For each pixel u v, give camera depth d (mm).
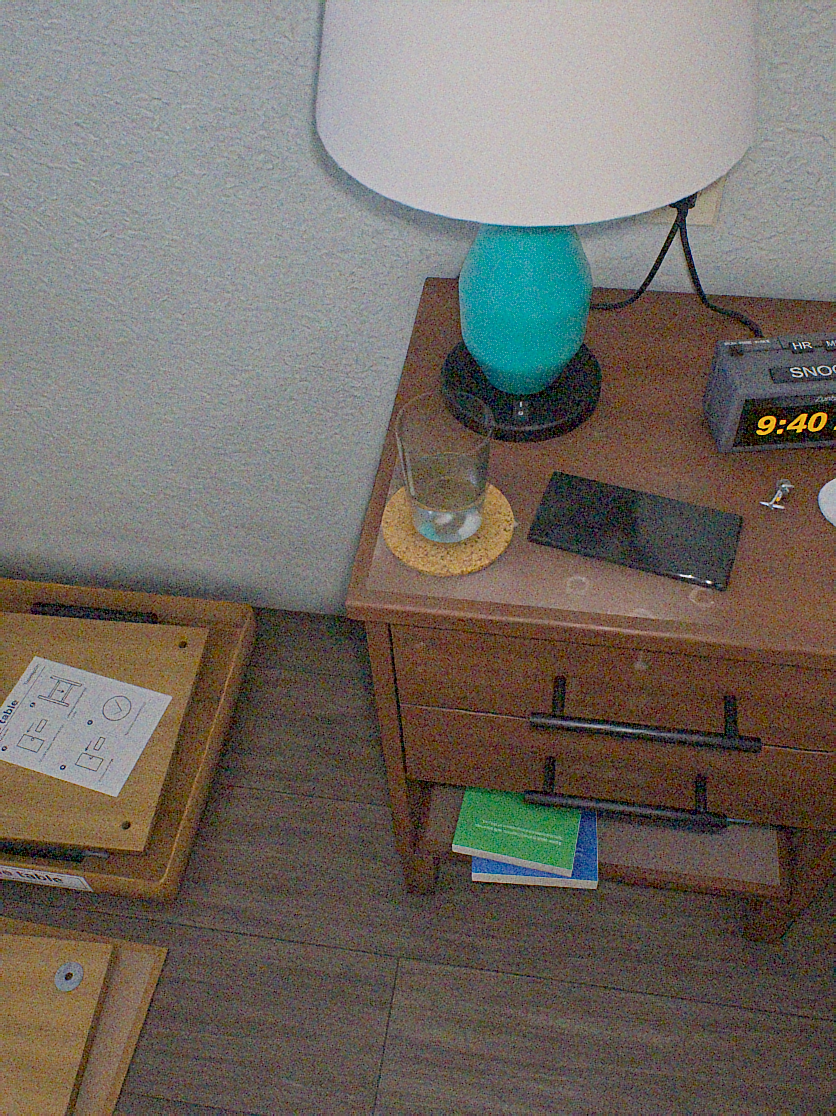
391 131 585
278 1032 1116
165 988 1150
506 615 721
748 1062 1079
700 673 754
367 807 1278
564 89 539
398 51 556
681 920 1175
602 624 713
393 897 1205
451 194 586
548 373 806
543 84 537
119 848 1210
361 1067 1090
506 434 824
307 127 887
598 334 910
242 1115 1066
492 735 874
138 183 958
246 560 1397
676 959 1148
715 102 577
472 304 769
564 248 736
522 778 927
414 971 1151
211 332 1087
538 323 756
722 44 560
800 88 798
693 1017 1109
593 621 715
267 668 1414
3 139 944
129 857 1245
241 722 1362
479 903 1196
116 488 1319
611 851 1087
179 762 1324
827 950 1147
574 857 1062
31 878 1209
